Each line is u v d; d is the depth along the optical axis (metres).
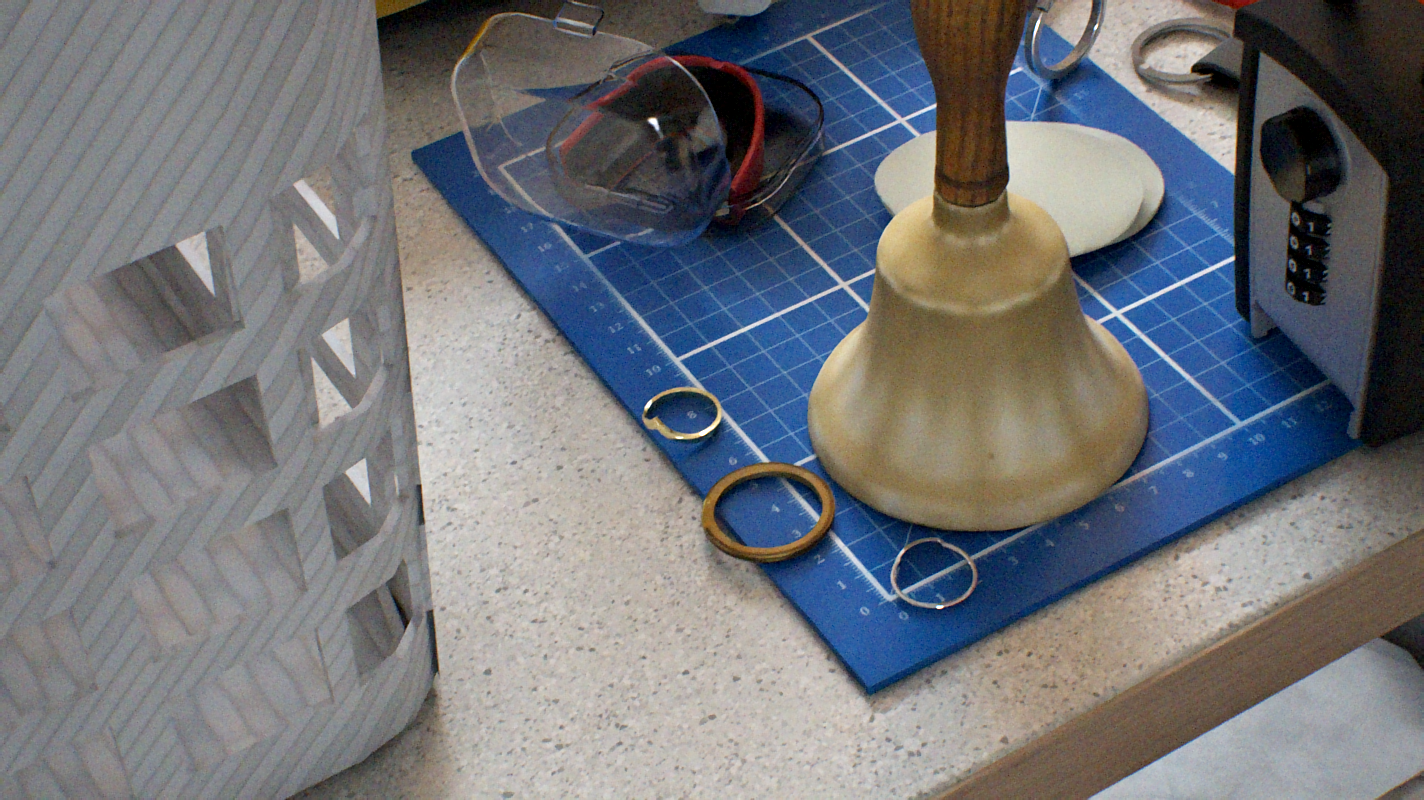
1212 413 0.665
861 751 0.600
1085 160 0.728
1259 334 0.682
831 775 0.596
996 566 0.634
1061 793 0.614
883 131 0.759
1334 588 0.626
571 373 0.700
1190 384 0.673
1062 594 0.628
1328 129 0.611
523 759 0.607
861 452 0.651
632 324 0.708
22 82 0.445
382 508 0.625
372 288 0.572
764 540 0.647
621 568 0.648
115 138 0.463
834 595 0.631
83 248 0.474
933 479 0.641
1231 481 0.647
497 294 0.726
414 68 0.806
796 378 0.687
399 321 0.551
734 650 0.625
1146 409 0.663
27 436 0.494
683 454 0.671
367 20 0.501
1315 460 0.650
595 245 0.733
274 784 0.596
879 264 0.636
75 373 0.713
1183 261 0.707
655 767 0.602
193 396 0.510
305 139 0.490
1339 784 1.285
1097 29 0.771
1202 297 0.696
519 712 0.618
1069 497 0.642
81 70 0.450
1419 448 0.653
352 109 0.502
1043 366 0.635
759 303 0.710
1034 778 0.605
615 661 0.626
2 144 0.451
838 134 0.759
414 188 0.763
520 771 0.605
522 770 0.605
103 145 0.462
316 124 0.491
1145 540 0.635
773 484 0.660
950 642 0.618
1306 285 0.643
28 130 0.452
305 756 0.596
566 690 0.621
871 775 0.595
